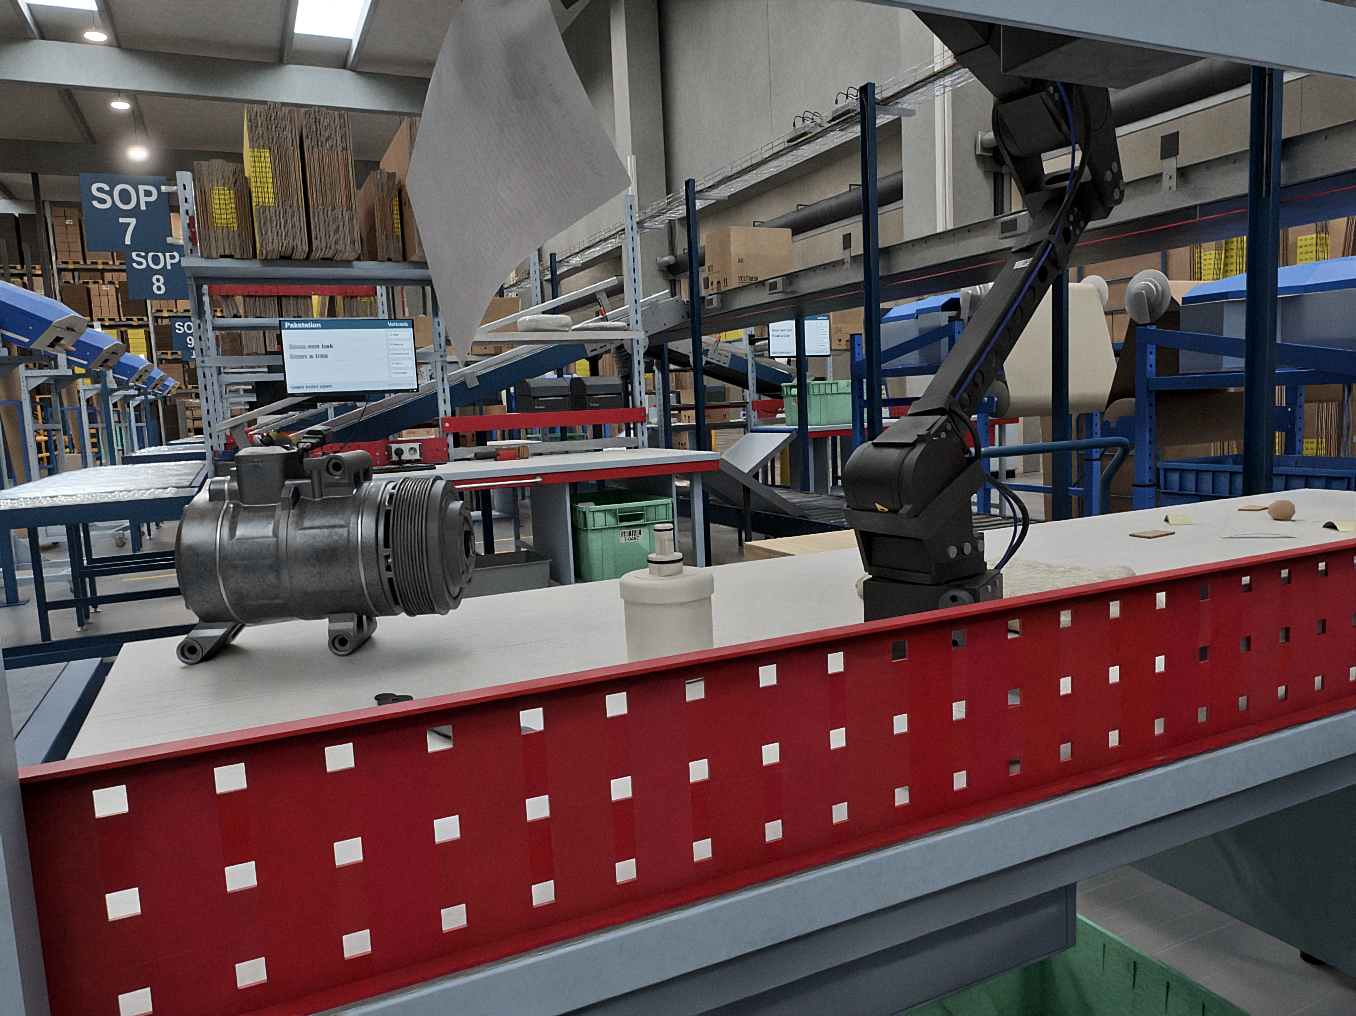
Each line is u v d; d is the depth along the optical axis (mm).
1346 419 3470
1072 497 5991
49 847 320
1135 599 536
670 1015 446
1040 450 2124
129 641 3625
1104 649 529
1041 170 930
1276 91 2268
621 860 412
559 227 646
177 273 5188
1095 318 4794
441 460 4267
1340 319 3168
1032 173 922
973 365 787
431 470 3722
